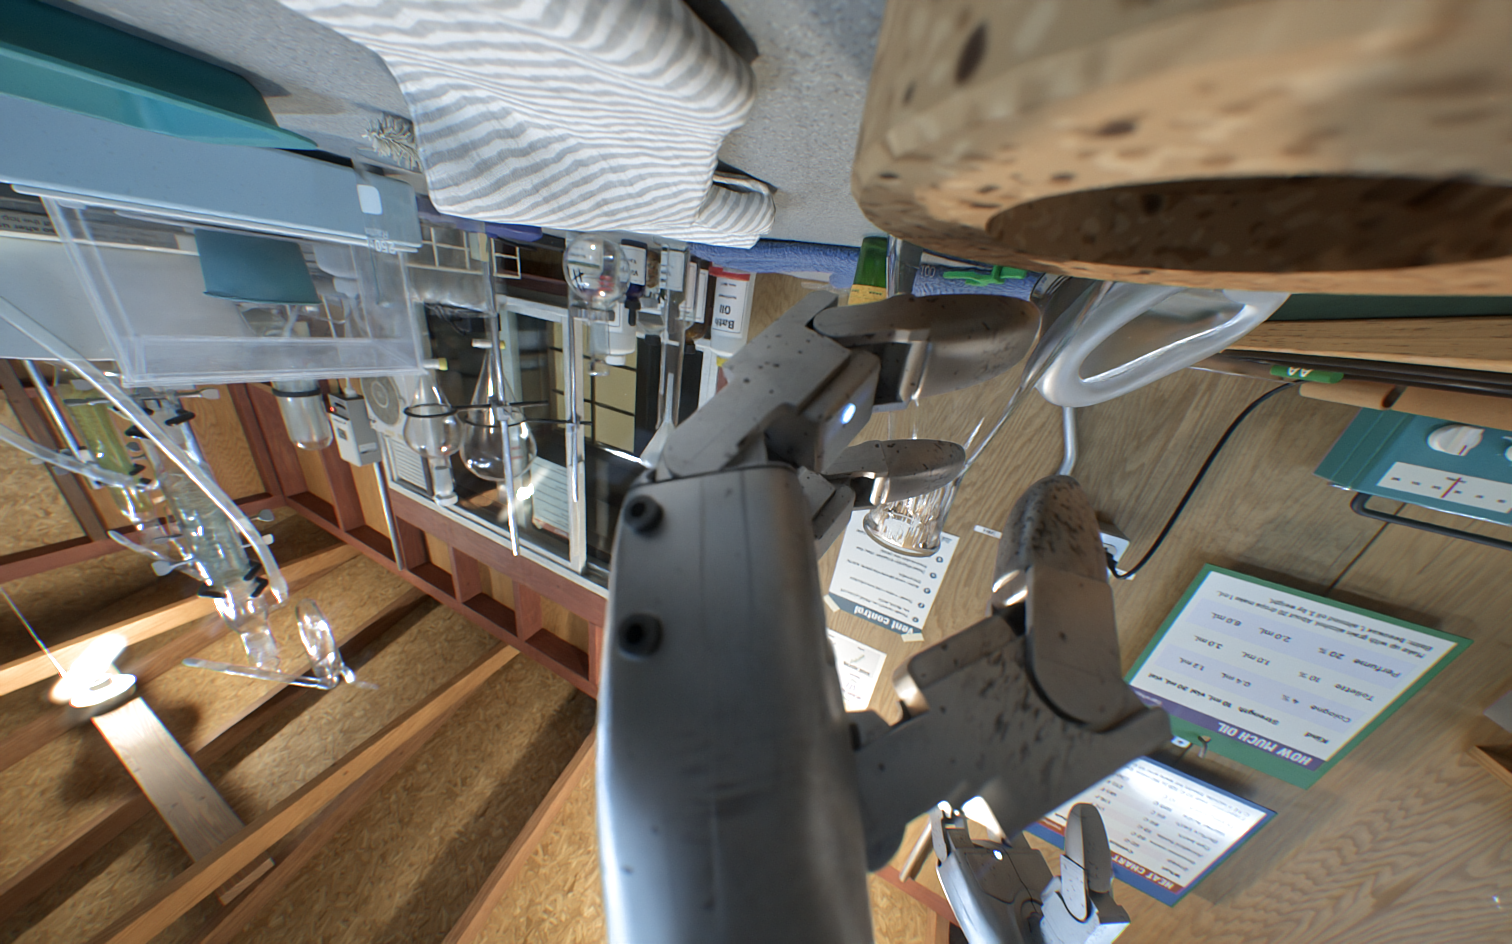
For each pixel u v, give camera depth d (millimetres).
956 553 788
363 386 1472
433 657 1727
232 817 1127
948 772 65
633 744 50
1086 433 644
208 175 246
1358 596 571
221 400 1993
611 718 52
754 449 76
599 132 122
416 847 1255
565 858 1248
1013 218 83
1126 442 627
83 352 366
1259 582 590
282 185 270
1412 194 59
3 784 1341
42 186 210
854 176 63
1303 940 737
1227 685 644
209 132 190
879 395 107
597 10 59
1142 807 758
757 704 51
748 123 121
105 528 1795
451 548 1623
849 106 102
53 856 1151
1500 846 588
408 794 1358
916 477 136
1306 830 683
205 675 1636
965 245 92
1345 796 646
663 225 196
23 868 1130
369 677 1653
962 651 78
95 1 113
